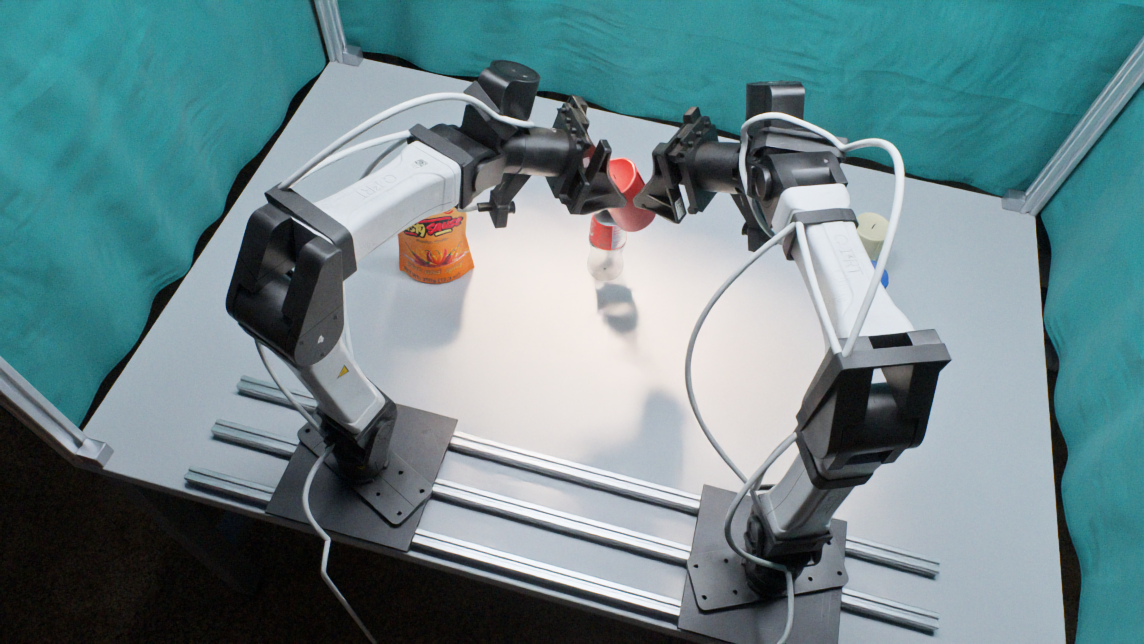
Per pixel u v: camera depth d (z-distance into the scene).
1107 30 1.160
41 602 1.663
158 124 1.127
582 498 1.094
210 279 1.260
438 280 1.267
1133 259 1.104
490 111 0.827
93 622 1.647
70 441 1.051
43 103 0.929
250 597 1.689
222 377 1.167
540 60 1.475
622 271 1.309
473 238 1.331
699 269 1.319
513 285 1.283
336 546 1.757
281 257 0.732
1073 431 1.162
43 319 1.012
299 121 1.458
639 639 1.683
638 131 1.488
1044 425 1.192
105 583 1.690
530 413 1.161
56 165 0.980
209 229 2.213
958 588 1.053
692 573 1.010
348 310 1.241
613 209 1.045
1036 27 1.188
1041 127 1.313
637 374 1.205
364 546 1.062
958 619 1.031
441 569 1.058
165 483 1.076
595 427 1.154
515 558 1.025
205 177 1.264
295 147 1.422
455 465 1.111
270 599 1.689
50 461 1.829
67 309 1.043
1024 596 1.052
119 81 1.035
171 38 1.125
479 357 1.207
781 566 0.928
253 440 1.094
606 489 1.100
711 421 1.168
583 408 1.169
